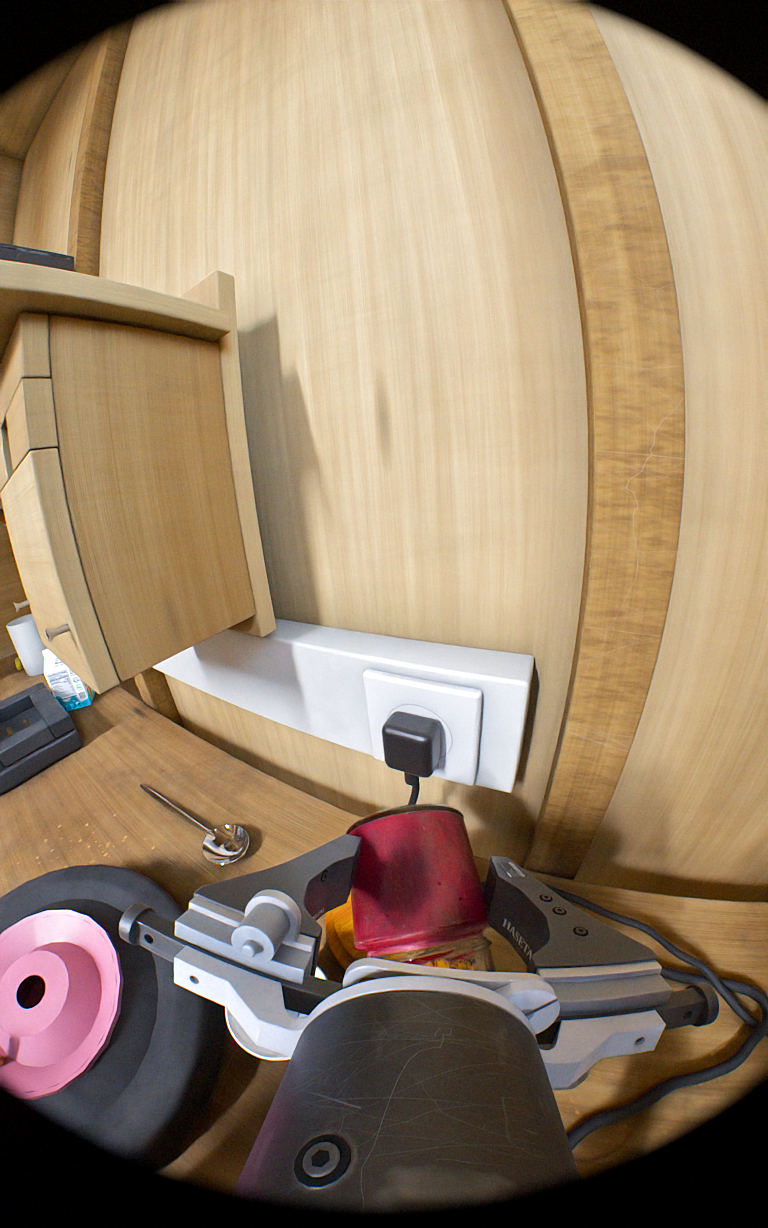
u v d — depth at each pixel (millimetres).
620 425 132
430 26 86
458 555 232
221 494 220
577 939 75
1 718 385
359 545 266
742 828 176
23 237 451
